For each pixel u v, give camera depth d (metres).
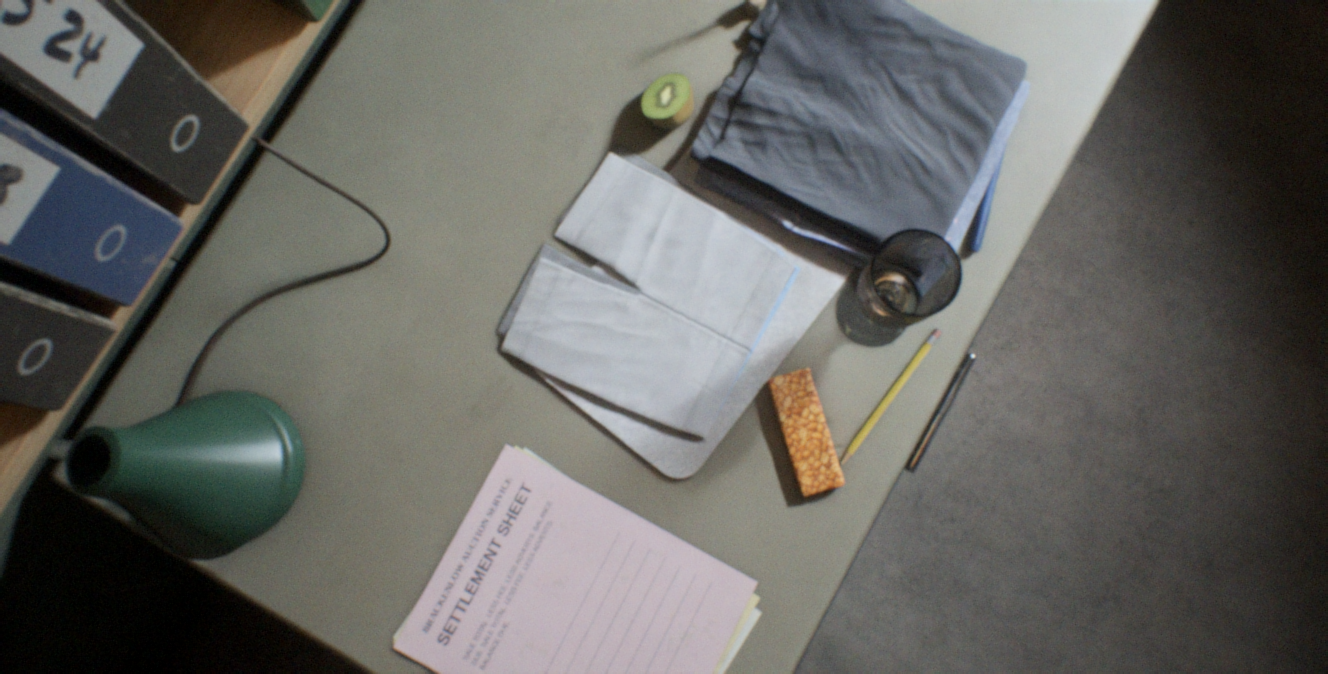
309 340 1.100
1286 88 1.910
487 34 1.149
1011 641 1.770
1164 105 1.907
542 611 1.055
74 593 1.329
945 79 1.119
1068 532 1.796
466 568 1.062
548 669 1.047
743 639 1.051
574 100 1.138
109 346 0.555
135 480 0.703
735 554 1.064
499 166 1.127
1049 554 1.791
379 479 1.078
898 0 1.132
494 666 1.047
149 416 1.090
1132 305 1.853
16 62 0.384
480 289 1.107
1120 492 1.805
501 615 1.055
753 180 1.092
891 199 1.092
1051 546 1.792
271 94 0.570
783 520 1.069
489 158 1.129
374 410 1.089
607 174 1.118
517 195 1.122
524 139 1.131
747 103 1.108
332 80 1.143
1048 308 1.854
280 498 1.054
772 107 1.104
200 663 1.775
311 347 1.099
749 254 1.099
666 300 1.092
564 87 1.140
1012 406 1.828
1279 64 1.917
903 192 1.092
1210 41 1.924
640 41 1.147
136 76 0.449
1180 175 1.887
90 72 0.422
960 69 1.118
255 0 0.565
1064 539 1.794
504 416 1.087
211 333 1.102
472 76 1.142
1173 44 1.924
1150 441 1.818
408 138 1.132
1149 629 1.771
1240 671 1.760
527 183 1.124
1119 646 1.767
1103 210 1.879
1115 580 1.783
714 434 1.077
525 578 1.060
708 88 1.138
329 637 1.055
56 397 0.520
